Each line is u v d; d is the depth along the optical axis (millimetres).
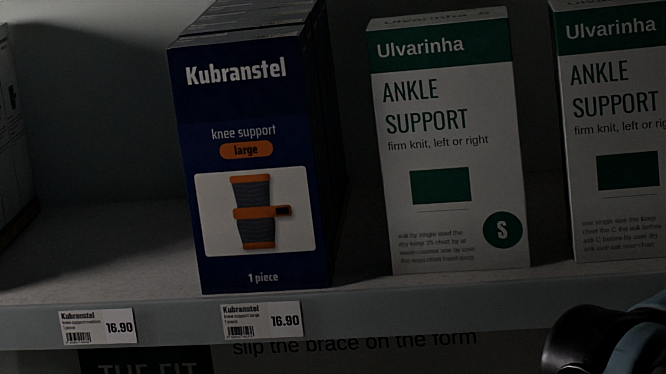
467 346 1055
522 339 1042
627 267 782
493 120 798
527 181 992
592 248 798
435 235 823
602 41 773
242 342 1105
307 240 828
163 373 1130
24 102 1119
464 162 808
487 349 1051
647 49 767
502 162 801
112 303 863
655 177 780
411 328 1064
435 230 822
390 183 825
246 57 816
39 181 1129
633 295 764
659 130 774
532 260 822
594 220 794
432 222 822
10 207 1041
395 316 805
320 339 1086
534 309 782
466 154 807
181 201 1086
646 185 782
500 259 813
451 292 793
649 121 775
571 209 797
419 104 810
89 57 1096
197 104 830
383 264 860
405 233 828
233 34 846
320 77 910
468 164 808
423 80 806
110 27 1086
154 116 1091
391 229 831
